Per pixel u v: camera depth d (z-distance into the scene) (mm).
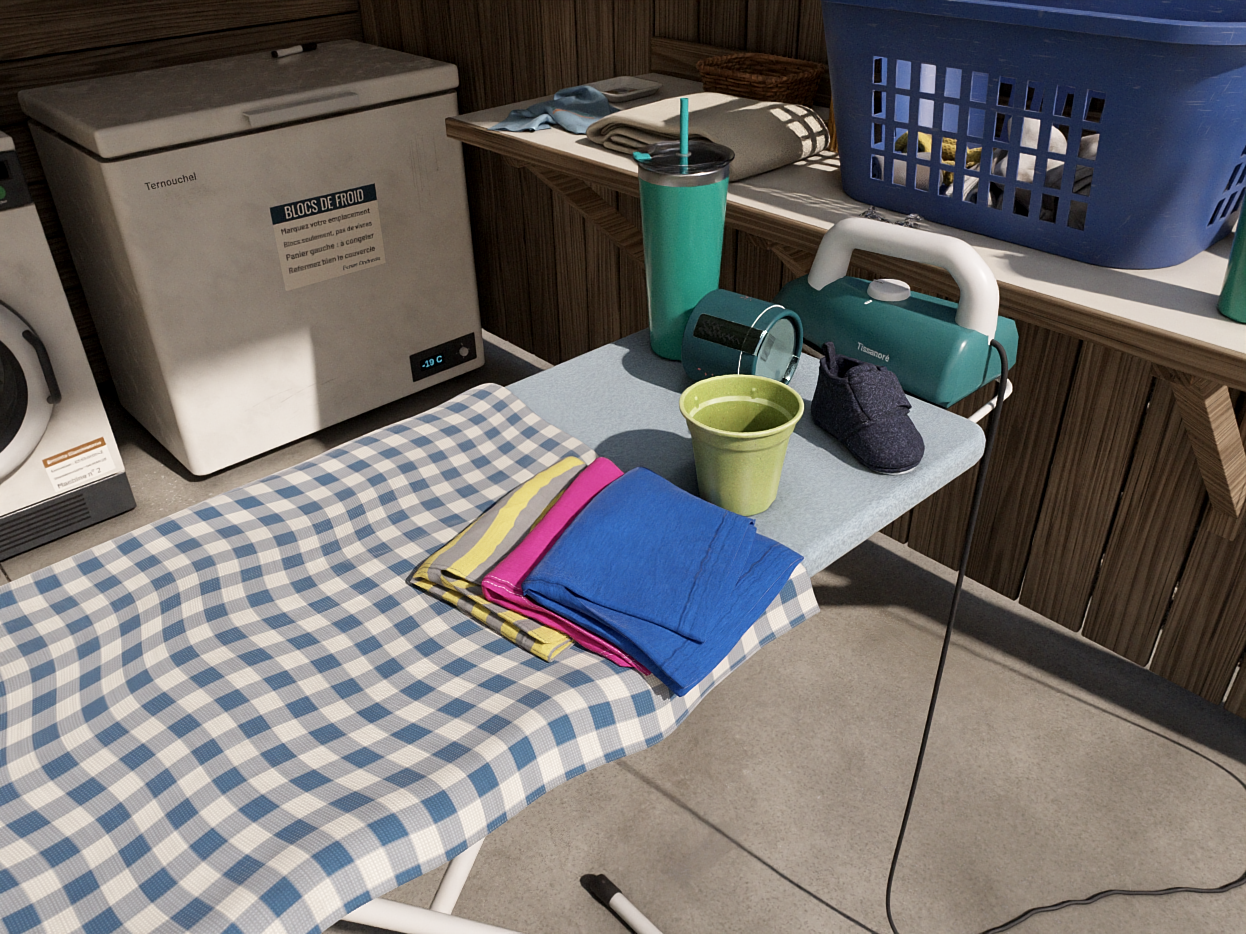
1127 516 1699
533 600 682
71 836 550
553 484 801
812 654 1914
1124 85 1035
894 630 1965
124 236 2103
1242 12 1223
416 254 2583
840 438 862
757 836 1576
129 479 2485
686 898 1488
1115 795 1626
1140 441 1632
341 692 636
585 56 2256
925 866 1524
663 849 1560
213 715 623
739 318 900
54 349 2096
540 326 2804
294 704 629
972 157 1399
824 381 872
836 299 1028
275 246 2318
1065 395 1702
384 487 833
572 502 764
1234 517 1516
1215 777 1651
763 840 1569
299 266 2377
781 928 1444
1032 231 1197
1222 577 1616
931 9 1131
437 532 778
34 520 2207
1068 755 1697
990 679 1849
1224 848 1539
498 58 2491
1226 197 1138
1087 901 1463
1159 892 1473
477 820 567
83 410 2184
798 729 1758
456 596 698
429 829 552
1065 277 1136
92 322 2719
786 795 1640
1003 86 1578
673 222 928
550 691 628
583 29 2228
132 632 688
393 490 829
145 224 2107
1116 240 1131
